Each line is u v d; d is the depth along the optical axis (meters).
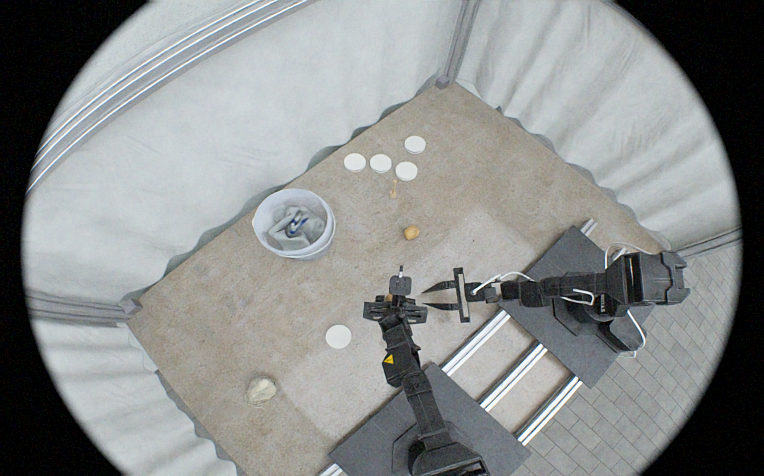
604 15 0.605
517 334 0.874
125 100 0.410
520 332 0.875
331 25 0.617
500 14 0.819
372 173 1.015
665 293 0.456
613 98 0.756
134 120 0.493
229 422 0.789
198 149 0.671
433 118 1.084
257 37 0.532
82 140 0.397
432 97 1.112
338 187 0.998
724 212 0.718
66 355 0.570
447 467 0.400
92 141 0.469
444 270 0.925
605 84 0.755
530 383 0.834
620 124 0.812
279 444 0.777
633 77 0.671
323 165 1.020
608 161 0.941
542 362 0.851
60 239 0.541
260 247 0.935
